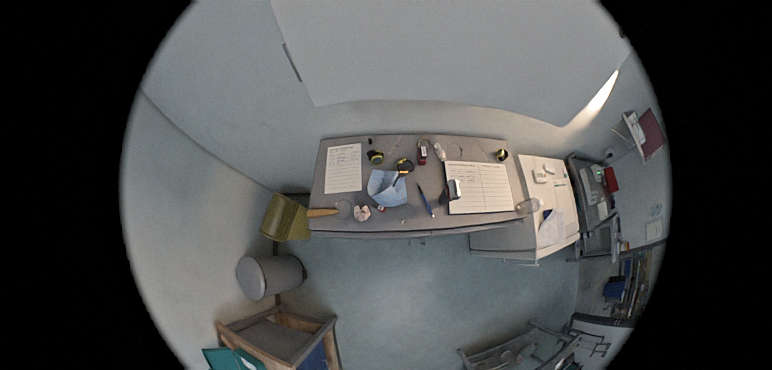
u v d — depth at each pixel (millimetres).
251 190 1018
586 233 1012
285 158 797
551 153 761
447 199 458
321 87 165
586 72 67
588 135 472
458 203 551
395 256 1328
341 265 1289
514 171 615
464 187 571
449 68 147
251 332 479
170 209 222
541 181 629
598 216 559
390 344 1027
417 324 1107
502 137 674
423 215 551
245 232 899
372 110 539
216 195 629
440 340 1033
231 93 297
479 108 512
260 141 606
